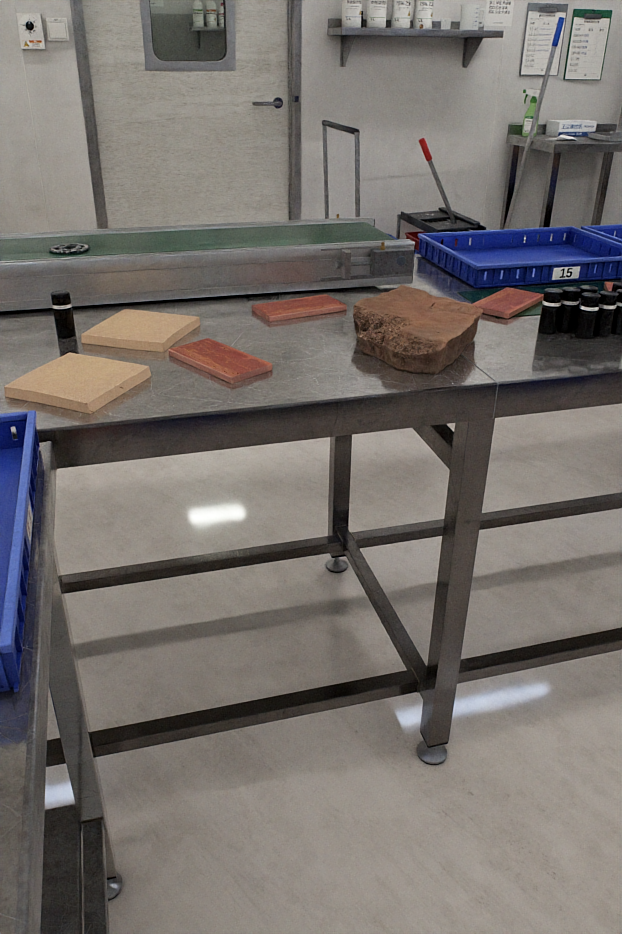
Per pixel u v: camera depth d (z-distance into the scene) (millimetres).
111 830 1344
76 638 1782
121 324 1222
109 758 1481
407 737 1534
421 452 2625
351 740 1526
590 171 4208
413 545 2131
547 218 3735
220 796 1408
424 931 1193
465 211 4126
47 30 3205
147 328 1205
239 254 1365
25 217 3558
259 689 1646
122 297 1346
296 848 1317
